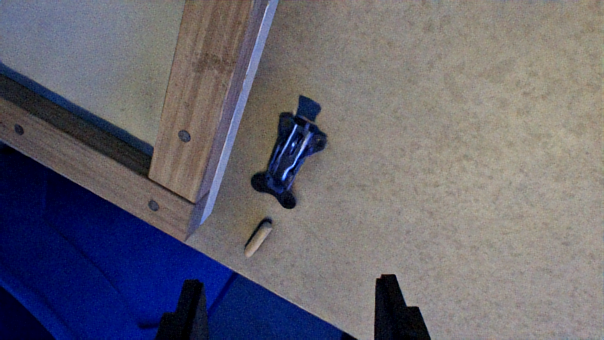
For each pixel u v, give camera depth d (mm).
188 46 331
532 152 325
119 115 411
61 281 836
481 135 332
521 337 390
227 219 444
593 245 338
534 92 309
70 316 821
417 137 349
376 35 328
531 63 303
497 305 385
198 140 362
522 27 296
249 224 438
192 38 327
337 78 351
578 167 319
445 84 326
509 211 348
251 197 424
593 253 340
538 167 328
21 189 918
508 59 306
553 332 378
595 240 336
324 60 348
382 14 321
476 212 358
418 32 318
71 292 838
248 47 330
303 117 357
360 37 332
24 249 833
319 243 420
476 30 306
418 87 333
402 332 179
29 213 882
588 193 324
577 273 351
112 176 409
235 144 406
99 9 373
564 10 285
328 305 446
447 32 312
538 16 291
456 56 316
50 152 423
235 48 319
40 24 399
